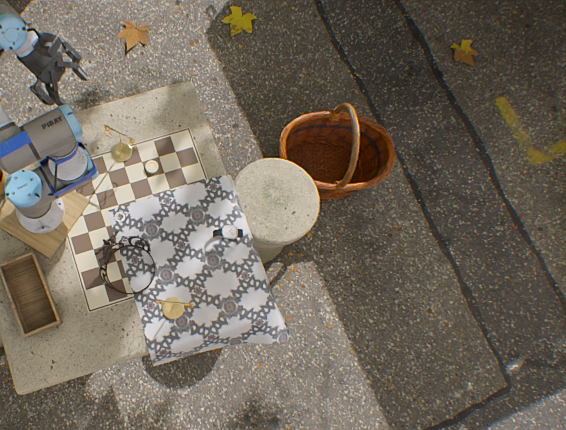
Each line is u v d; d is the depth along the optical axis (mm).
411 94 2303
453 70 2332
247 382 2037
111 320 1346
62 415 2002
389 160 2003
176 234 1393
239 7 2368
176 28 2354
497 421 2017
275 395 2029
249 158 2229
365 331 2084
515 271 2143
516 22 2392
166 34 2347
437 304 2110
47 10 2365
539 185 2224
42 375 1315
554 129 2281
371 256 2148
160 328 1341
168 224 1399
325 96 2294
